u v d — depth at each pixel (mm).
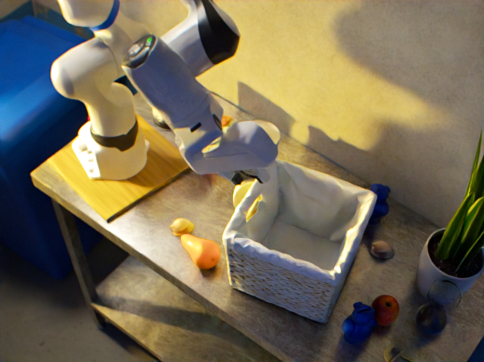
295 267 1259
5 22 1726
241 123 988
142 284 2148
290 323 1427
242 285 1403
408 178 1576
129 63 863
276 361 2110
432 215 1629
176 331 2092
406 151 1510
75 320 2256
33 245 2070
